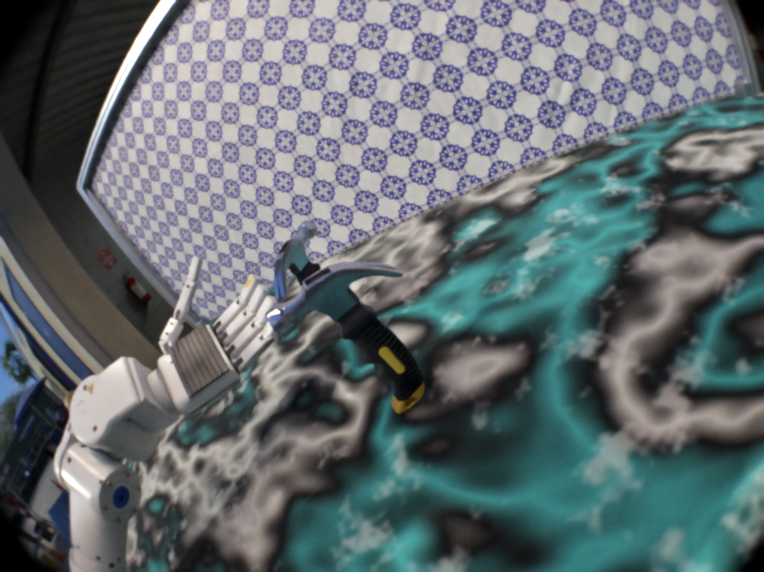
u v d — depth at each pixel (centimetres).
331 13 40.6
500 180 54.6
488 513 18.1
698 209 23.4
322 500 26.1
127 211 77.7
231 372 32.1
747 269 16.0
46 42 97.5
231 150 60.5
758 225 16.7
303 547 22.5
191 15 40.7
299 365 46.8
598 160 41.2
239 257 79.7
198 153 61.9
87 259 276.6
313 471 29.5
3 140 69.0
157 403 27.7
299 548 22.6
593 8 31.0
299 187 63.8
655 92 36.2
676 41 28.4
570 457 17.8
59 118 197.4
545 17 34.7
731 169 22.5
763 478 7.1
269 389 46.5
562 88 41.7
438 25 39.8
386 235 64.8
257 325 34.5
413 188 59.5
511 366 26.6
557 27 35.3
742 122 24.3
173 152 62.5
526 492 17.8
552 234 35.9
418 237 55.9
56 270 101.0
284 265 37.2
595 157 42.2
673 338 18.3
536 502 16.8
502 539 16.0
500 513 17.6
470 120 49.2
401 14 39.5
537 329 27.8
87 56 164.7
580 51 36.7
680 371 16.3
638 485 13.4
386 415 30.5
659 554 9.2
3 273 133.0
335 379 39.4
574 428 19.2
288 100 52.1
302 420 36.8
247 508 29.5
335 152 57.6
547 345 25.9
